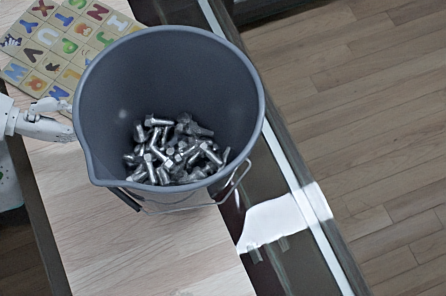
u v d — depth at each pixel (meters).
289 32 2.552
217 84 1.152
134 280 1.155
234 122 1.176
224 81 1.129
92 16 1.392
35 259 2.121
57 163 1.247
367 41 2.548
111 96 1.120
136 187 0.941
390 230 2.211
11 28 1.370
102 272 1.159
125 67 1.101
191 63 1.135
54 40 1.360
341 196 2.259
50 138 1.170
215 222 1.208
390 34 2.567
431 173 2.311
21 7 1.403
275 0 2.411
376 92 2.449
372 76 2.478
